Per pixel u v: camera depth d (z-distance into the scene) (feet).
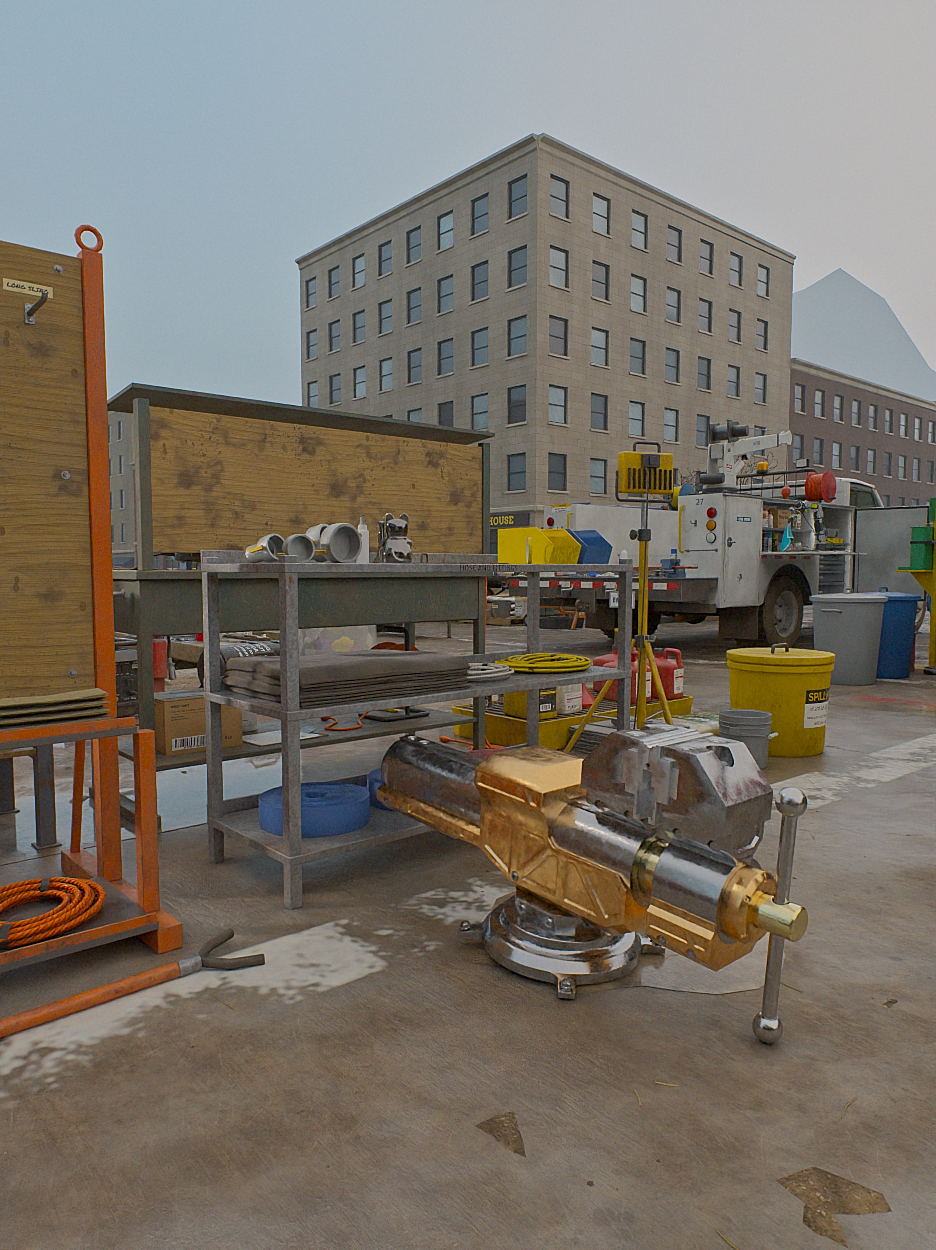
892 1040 5.321
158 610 9.589
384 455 11.360
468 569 8.434
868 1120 4.550
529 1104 4.687
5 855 8.756
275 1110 4.636
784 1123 4.526
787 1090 4.812
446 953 6.525
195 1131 4.463
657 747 5.448
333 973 6.197
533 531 9.722
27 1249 3.690
